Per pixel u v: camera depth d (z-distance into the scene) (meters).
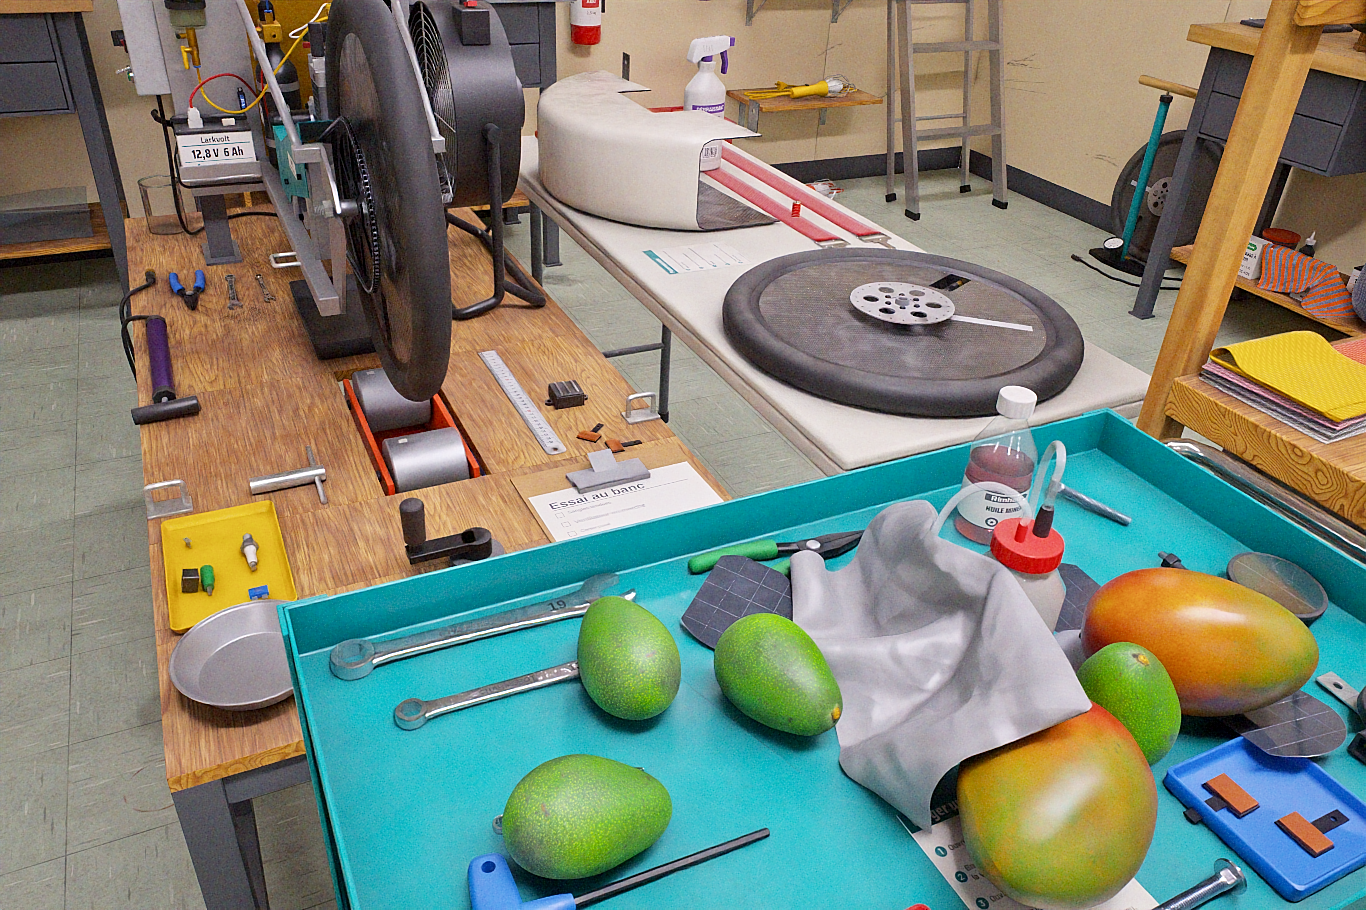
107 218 2.879
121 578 2.036
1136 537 0.925
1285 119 0.992
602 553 0.829
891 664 0.714
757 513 0.885
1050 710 0.572
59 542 2.125
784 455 2.551
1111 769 0.570
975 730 0.590
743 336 1.316
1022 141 4.463
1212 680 0.674
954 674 0.698
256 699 0.897
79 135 3.235
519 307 1.732
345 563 1.127
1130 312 3.419
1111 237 3.779
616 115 1.752
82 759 1.652
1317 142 2.744
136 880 1.472
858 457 1.141
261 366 1.509
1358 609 0.836
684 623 0.785
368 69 1.110
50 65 2.632
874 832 0.639
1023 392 0.856
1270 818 0.658
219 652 0.979
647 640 0.681
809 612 0.792
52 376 2.724
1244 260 3.138
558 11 3.695
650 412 1.437
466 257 1.915
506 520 1.209
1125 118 3.963
